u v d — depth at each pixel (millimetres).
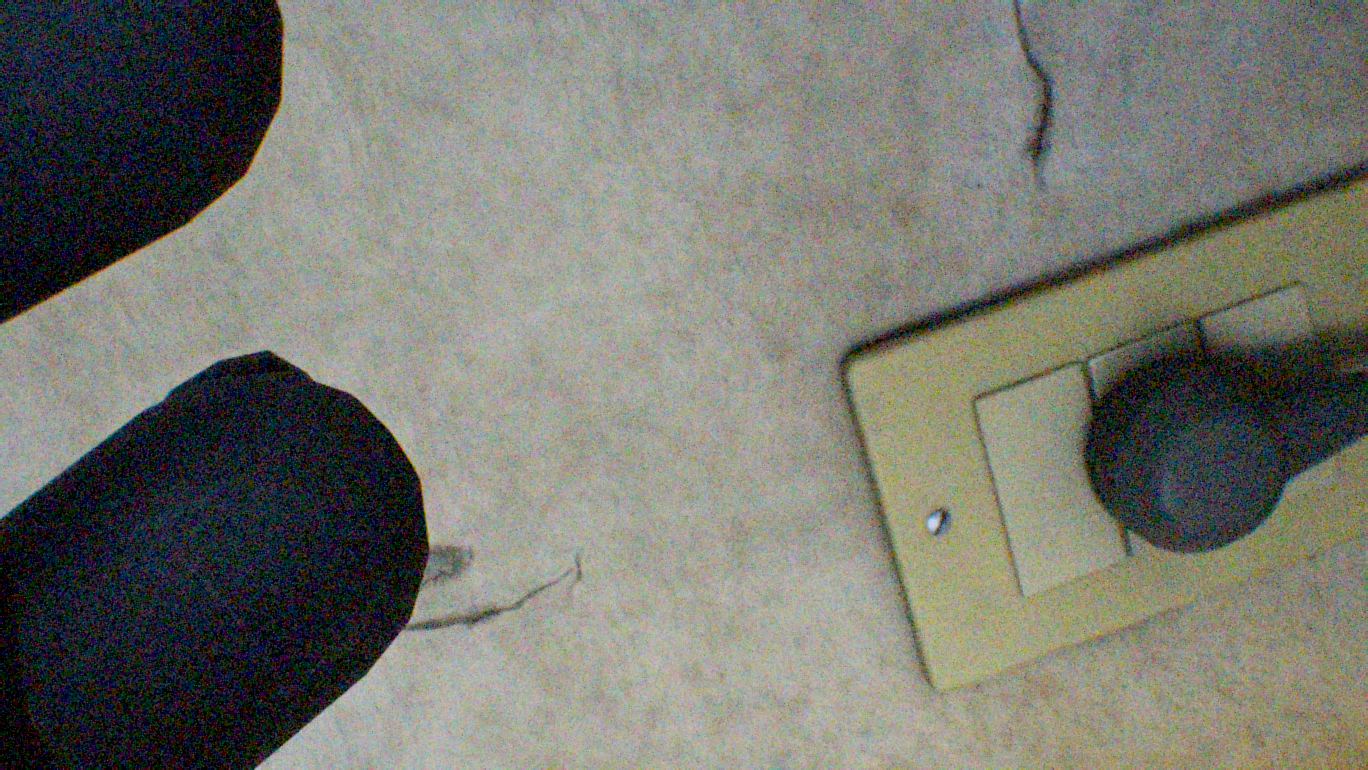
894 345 336
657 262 327
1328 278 350
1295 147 348
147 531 84
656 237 326
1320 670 381
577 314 326
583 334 327
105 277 307
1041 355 341
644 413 334
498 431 329
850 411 343
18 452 311
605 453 334
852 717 360
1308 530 364
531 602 339
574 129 317
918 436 340
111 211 80
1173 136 342
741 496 342
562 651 343
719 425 338
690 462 338
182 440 87
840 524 348
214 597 84
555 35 312
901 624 357
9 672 81
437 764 343
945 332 336
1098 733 373
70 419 312
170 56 78
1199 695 376
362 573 88
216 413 88
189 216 85
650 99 319
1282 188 350
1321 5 342
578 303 326
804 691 356
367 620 89
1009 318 338
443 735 342
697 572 345
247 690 86
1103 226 344
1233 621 373
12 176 76
